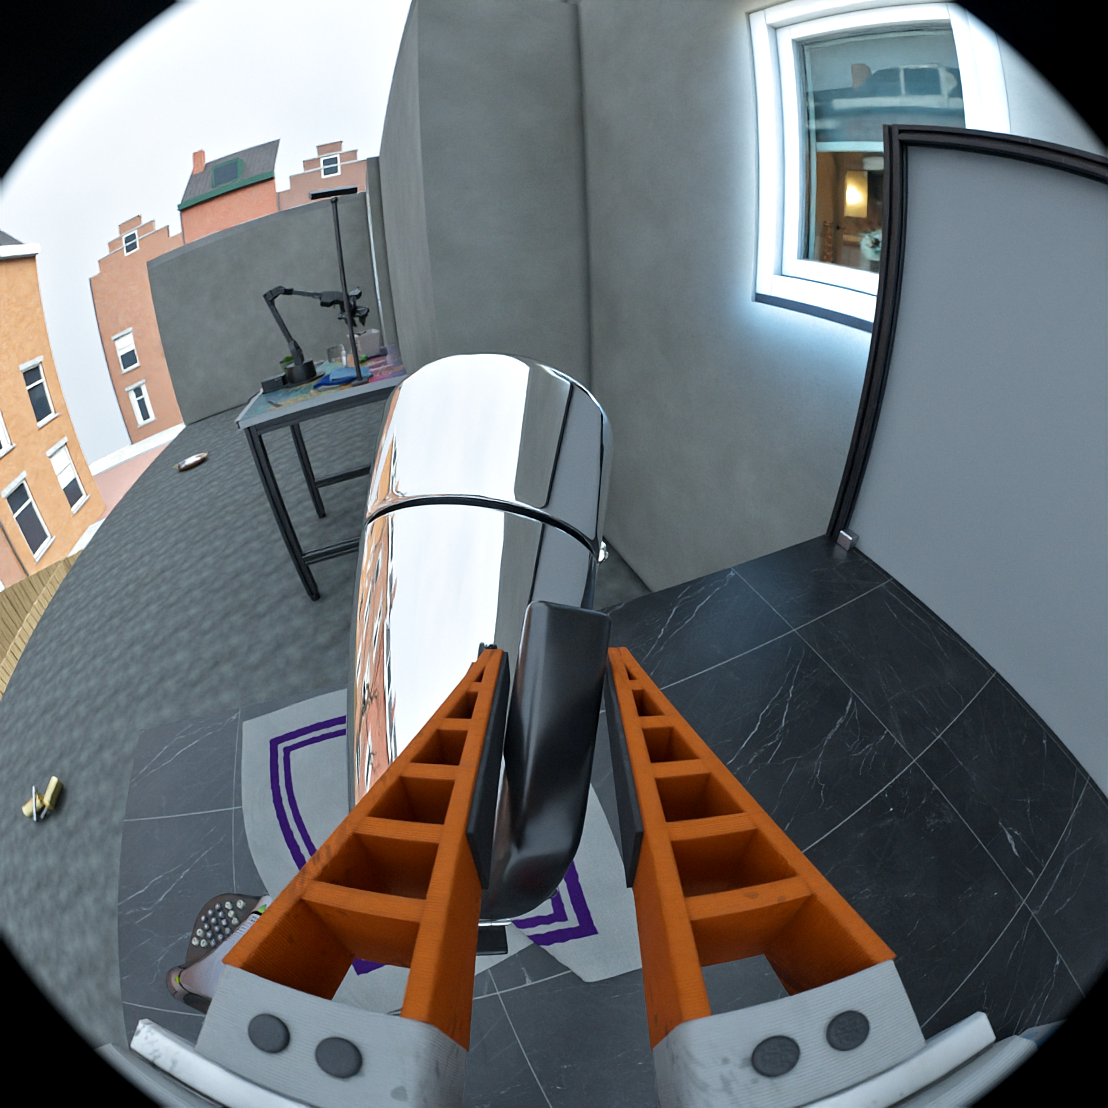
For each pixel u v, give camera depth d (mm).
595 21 803
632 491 1782
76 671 1430
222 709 1386
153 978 193
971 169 278
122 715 1283
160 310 3846
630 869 54
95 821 871
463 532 127
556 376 153
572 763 79
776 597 667
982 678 488
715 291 1010
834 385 790
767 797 418
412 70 934
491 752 68
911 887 297
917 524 614
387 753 111
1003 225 285
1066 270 230
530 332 1628
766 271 844
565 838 76
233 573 2074
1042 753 361
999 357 387
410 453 139
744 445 1116
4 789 758
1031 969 150
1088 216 156
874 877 319
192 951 229
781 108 581
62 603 1868
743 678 551
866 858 339
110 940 549
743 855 50
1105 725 285
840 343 737
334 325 5192
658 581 1779
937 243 399
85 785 971
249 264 4168
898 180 381
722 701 526
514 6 765
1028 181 210
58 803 856
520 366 147
